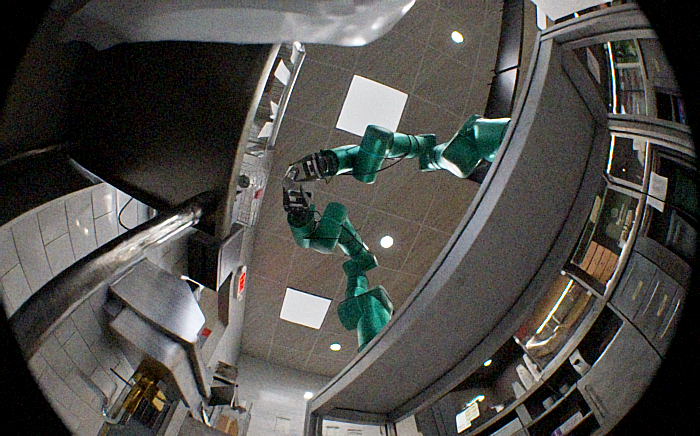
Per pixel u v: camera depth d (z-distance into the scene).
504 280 0.347
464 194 2.313
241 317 2.608
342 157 0.779
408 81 1.991
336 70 1.962
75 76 0.226
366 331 0.617
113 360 0.348
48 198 0.162
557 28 0.168
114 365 0.343
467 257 0.286
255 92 0.318
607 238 1.933
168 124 0.348
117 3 0.079
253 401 2.230
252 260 2.504
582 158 0.280
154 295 0.501
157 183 0.380
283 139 2.143
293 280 2.578
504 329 0.353
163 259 0.756
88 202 0.308
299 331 2.824
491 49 1.833
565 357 0.564
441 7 1.713
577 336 0.559
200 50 0.309
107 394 0.227
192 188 0.385
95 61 0.262
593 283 2.005
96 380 0.206
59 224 0.200
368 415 0.465
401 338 0.326
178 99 0.335
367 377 0.360
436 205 2.343
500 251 0.328
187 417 0.868
